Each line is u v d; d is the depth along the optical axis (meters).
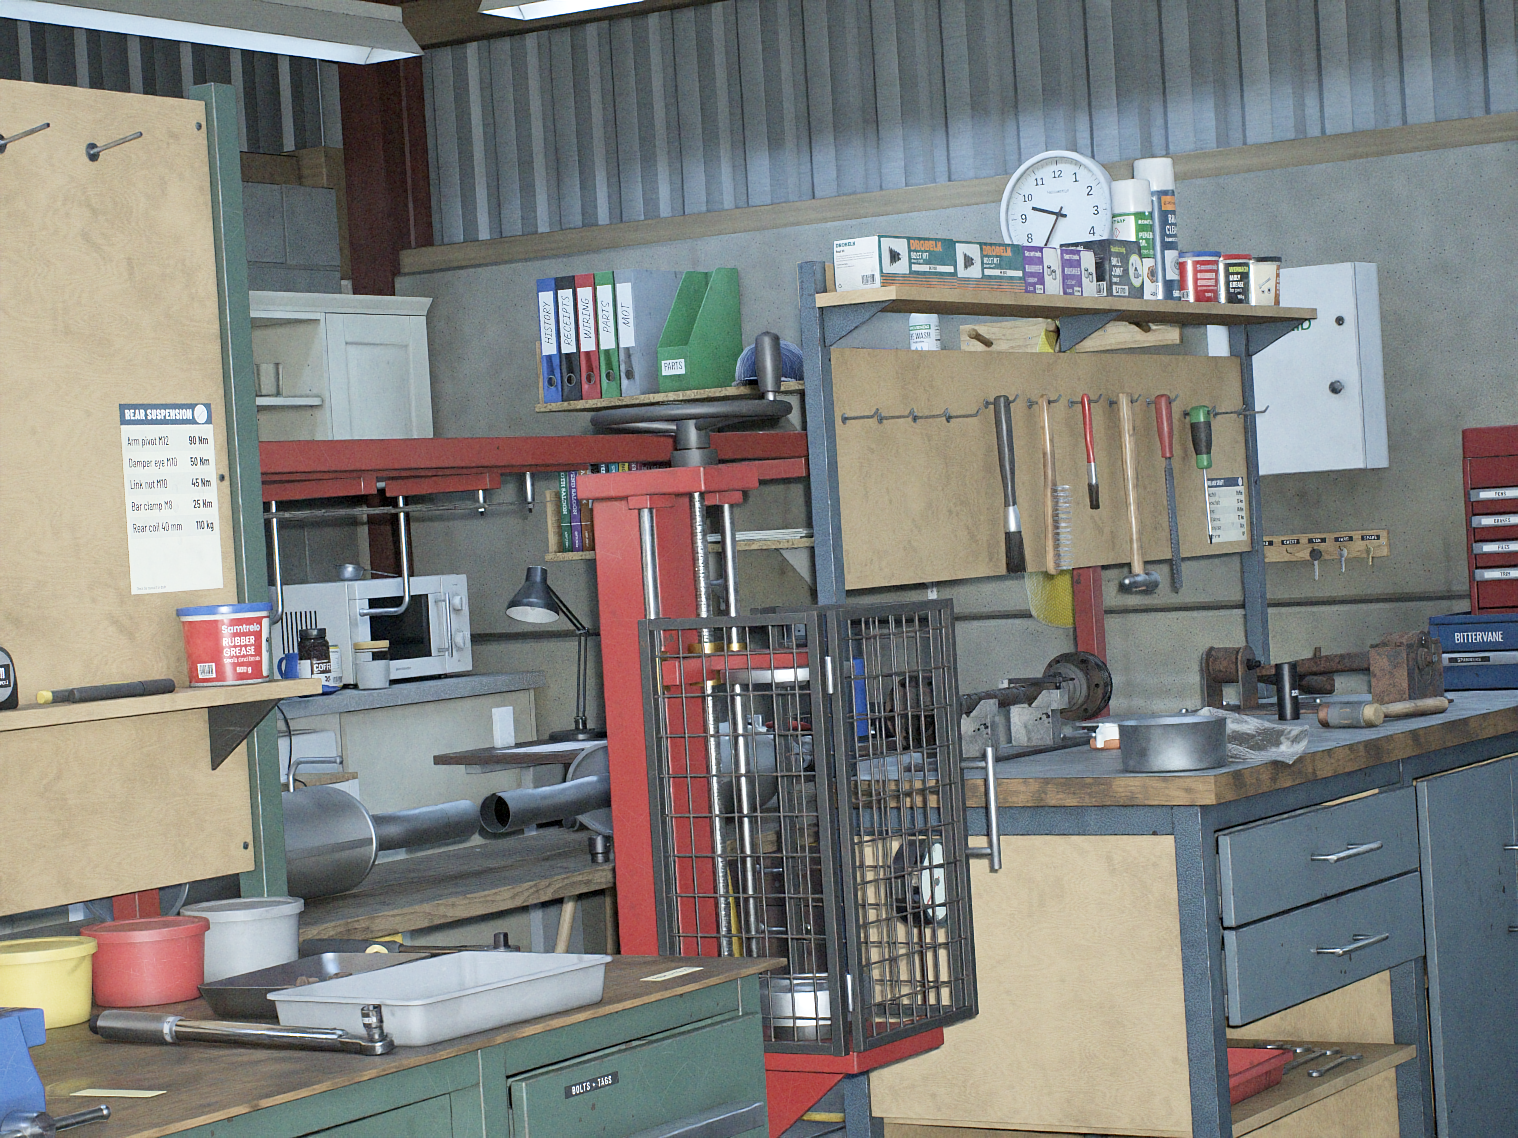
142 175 3.734
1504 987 5.206
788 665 3.815
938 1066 4.591
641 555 3.841
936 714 3.846
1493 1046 5.154
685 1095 3.391
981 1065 4.555
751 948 3.987
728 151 8.739
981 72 8.313
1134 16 8.089
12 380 3.551
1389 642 5.385
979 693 4.809
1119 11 8.104
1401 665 5.329
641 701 3.908
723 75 8.736
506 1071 3.174
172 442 3.755
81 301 3.644
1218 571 7.812
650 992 3.341
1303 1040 5.067
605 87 8.944
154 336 3.739
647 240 8.776
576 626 8.686
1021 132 8.261
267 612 3.722
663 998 3.345
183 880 3.739
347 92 9.128
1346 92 7.804
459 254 9.106
